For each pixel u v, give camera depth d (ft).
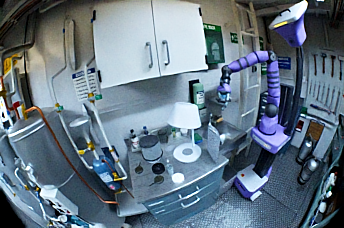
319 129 2.317
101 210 1.487
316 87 2.507
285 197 1.888
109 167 1.758
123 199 2.336
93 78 2.091
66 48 1.618
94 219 1.215
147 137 2.337
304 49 2.787
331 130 1.651
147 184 1.680
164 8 1.421
